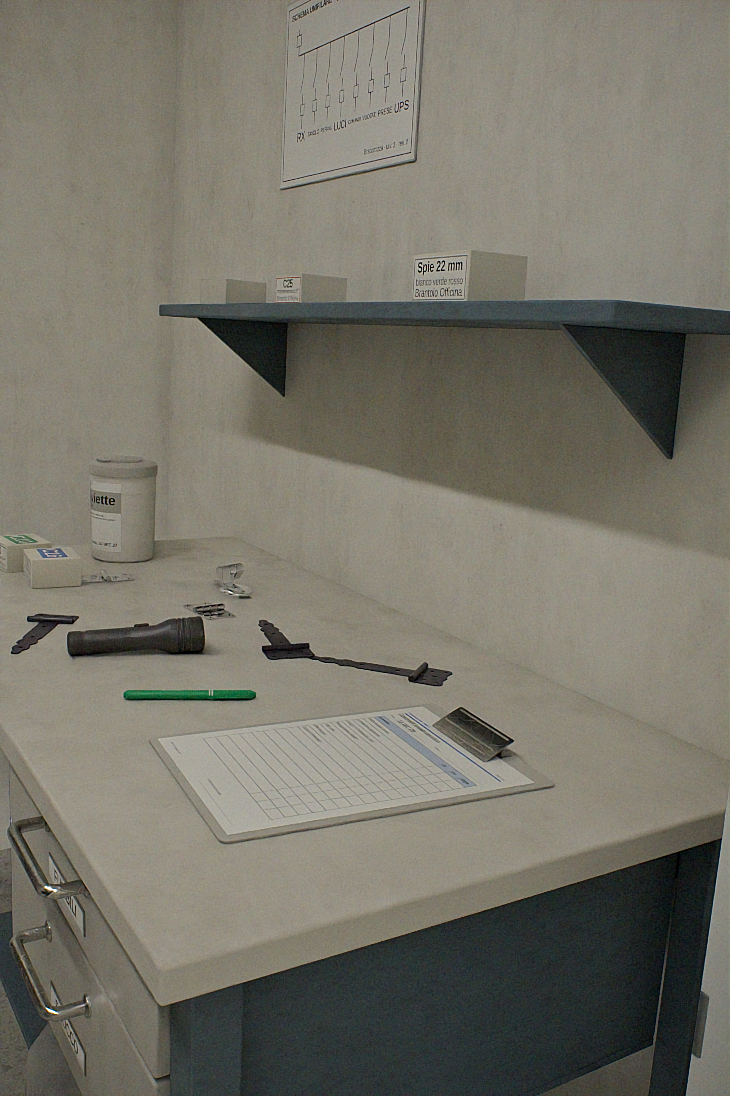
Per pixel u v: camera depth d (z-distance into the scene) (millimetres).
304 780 919
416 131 1428
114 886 733
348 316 1232
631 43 1086
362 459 1608
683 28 1026
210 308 1586
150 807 859
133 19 2107
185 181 2161
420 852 808
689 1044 994
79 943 897
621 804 914
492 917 873
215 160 2024
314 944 702
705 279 1022
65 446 2210
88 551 1833
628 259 1108
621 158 1108
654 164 1069
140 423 2287
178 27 2149
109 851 782
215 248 2047
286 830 826
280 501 1862
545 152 1210
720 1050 641
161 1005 649
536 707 1154
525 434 1271
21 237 2080
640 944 987
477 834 843
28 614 1412
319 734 1029
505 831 851
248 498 1979
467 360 1363
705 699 1052
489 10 1282
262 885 746
